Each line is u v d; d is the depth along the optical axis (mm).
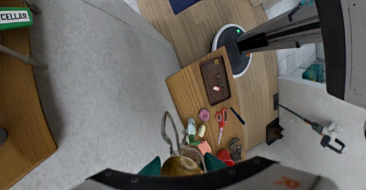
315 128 444
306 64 859
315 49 731
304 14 148
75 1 84
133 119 183
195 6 1038
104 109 122
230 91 408
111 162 102
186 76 444
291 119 867
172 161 147
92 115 98
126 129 155
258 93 1161
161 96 371
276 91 1099
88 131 86
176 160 158
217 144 507
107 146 106
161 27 1154
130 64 231
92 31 124
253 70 1106
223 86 419
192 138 374
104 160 93
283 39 313
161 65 503
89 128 88
